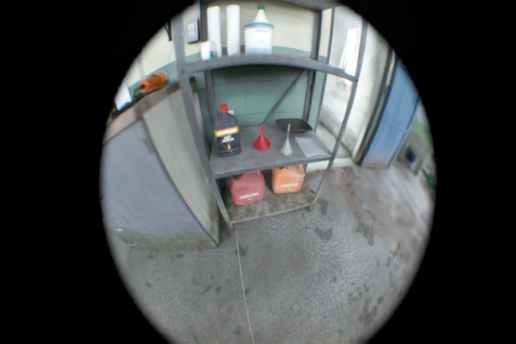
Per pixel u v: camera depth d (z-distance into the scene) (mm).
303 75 653
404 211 952
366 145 1276
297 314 538
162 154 275
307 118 866
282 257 782
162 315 394
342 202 1075
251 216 846
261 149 633
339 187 1196
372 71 861
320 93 765
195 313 485
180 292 548
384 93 779
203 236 582
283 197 955
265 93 705
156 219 404
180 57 205
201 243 636
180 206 394
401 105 783
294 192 988
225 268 714
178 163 376
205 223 579
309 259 767
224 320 495
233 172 546
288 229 916
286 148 658
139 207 330
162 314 399
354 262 714
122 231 388
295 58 296
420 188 1224
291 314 541
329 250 799
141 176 259
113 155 170
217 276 672
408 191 1172
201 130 669
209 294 587
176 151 364
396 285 487
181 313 456
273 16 383
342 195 1129
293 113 841
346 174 1330
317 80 695
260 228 917
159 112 247
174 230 489
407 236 741
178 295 530
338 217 974
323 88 742
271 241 855
